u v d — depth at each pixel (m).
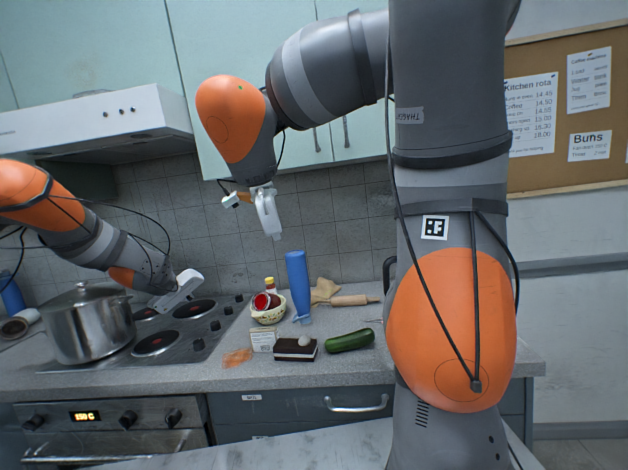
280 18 0.823
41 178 0.597
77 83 0.919
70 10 0.874
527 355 0.690
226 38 0.848
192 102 0.897
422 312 0.317
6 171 0.558
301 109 0.428
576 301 1.239
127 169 1.301
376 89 0.411
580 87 1.060
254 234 1.308
